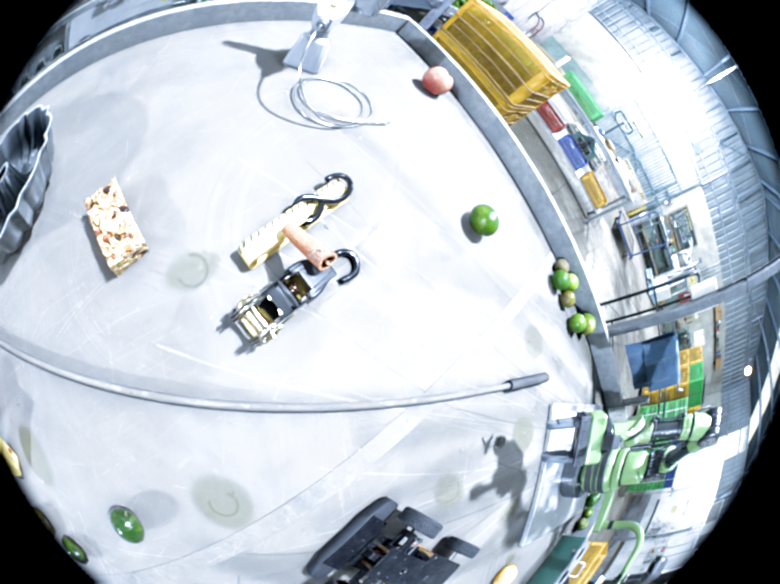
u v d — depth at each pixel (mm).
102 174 264
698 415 220
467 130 716
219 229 350
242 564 219
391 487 364
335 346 389
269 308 339
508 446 495
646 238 5179
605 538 2116
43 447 107
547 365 619
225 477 266
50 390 158
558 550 479
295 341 365
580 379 701
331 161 466
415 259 495
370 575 240
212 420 284
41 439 111
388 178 517
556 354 651
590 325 701
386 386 409
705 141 2792
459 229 573
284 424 326
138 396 232
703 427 196
